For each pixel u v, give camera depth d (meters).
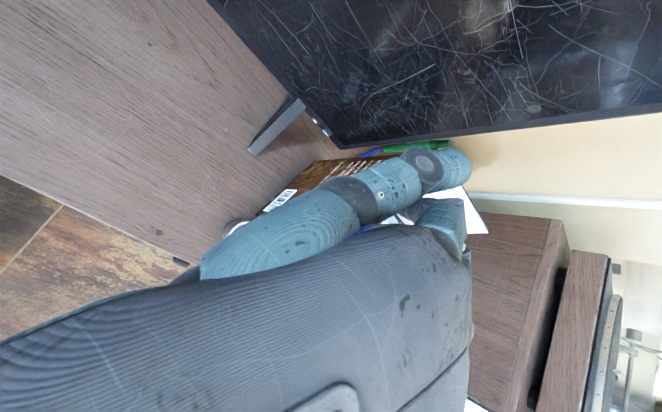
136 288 0.786
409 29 0.202
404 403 0.053
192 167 0.328
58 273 0.679
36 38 0.240
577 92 0.183
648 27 0.140
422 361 0.055
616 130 0.431
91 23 0.262
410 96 0.255
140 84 0.289
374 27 0.214
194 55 0.320
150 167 0.301
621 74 0.162
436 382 0.059
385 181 0.085
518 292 0.538
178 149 0.317
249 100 0.366
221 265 0.053
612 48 0.154
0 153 0.232
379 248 0.059
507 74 0.195
